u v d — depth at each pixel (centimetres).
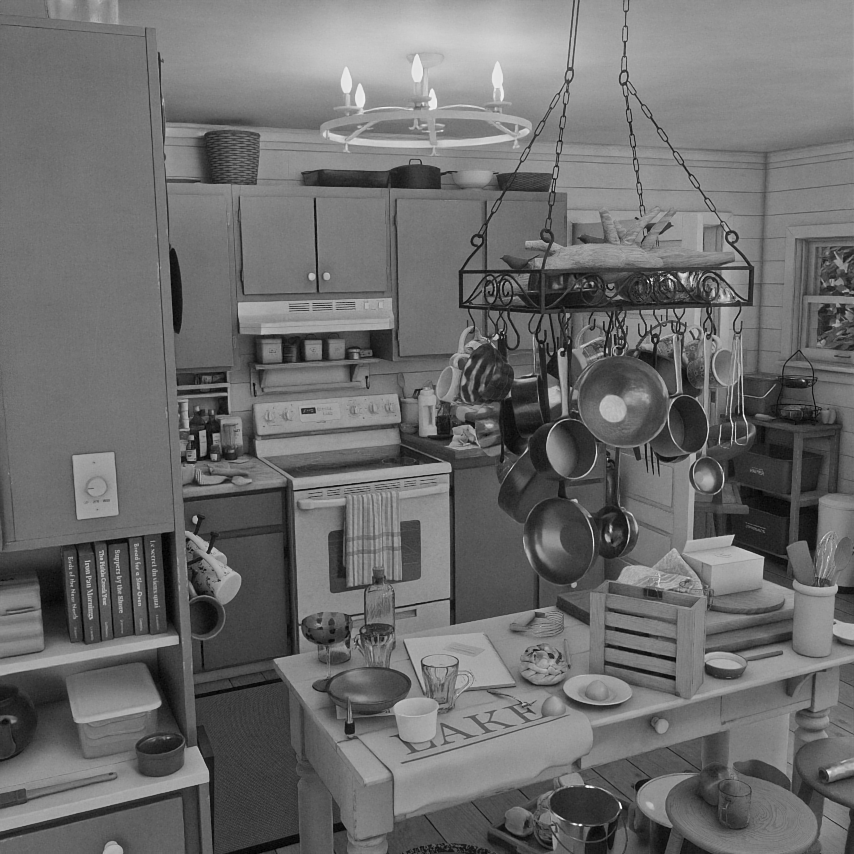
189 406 456.5
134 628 178.0
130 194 161.7
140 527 170.4
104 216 160.4
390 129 463.8
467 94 372.6
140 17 253.0
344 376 486.6
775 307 588.0
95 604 173.1
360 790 186.2
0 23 149.8
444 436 462.5
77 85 155.8
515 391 213.7
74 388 162.3
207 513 402.0
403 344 464.6
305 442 469.0
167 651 193.8
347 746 182.5
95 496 164.2
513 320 488.8
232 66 315.4
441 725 189.7
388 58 306.6
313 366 478.8
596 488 479.5
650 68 328.0
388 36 277.5
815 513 560.8
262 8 245.9
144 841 169.4
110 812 166.4
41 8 243.1
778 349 588.6
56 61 154.0
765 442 604.9
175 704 189.8
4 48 150.6
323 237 439.7
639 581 243.8
